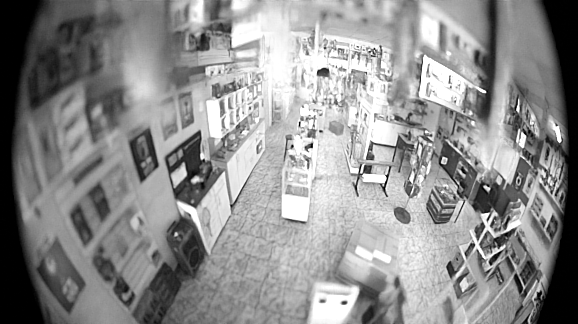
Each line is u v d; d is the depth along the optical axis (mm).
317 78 11329
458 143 4018
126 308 804
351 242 2061
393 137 5768
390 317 1179
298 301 1860
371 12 903
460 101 1887
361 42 3520
